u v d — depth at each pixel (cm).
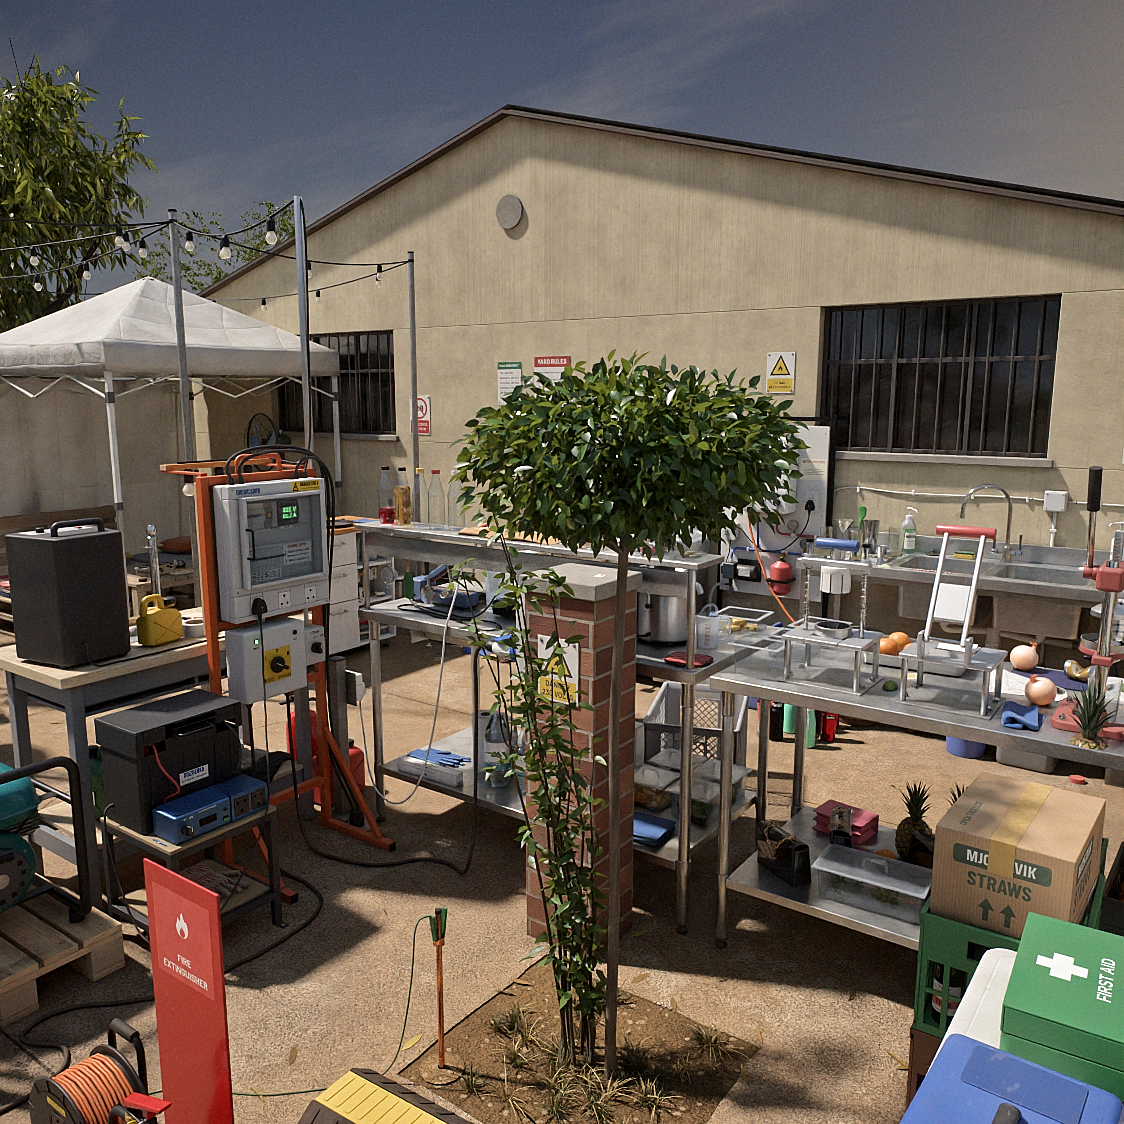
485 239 655.6
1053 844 187.6
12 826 283.9
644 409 185.7
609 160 590.4
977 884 192.6
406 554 357.6
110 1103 200.7
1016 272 467.3
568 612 280.6
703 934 309.7
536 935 307.0
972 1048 121.2
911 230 492.9
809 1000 276.1
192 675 342.1
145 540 854.1
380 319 725.2
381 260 715.8
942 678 284.5
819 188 517.4
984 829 194.1
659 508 191.7
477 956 297.6
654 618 319.3
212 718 303.6
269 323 801.8
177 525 876.8
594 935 240.1
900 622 525.3
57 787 425.1
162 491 858.5
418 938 307.4
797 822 334.5
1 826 269.2
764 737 349.7
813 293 527.5
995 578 437.7
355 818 383.7
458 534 343.0
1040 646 485.1
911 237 493.4
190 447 528.0
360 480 763.8
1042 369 475.0
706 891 336.4
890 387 519.5
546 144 615.7
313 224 742.2
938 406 501.5
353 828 378.3
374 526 363.6
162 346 629.3
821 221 519.3
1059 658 480.7
